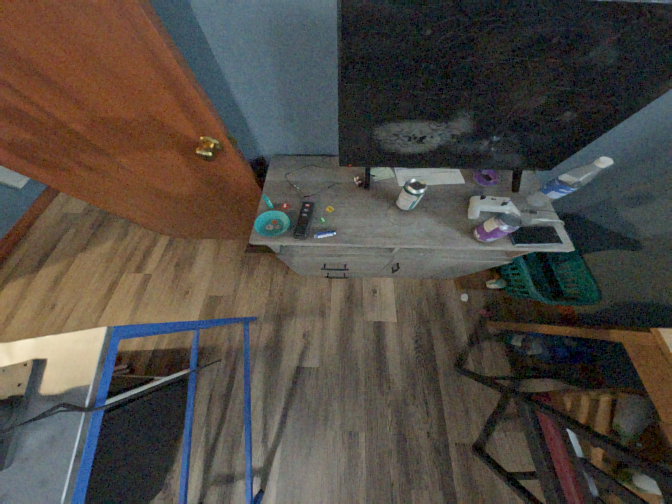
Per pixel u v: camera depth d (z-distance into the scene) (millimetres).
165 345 1162
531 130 536
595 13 322
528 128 530
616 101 455
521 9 321
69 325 1207
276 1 401
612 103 460
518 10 322
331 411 1030
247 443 879
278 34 451
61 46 376
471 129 539
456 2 316
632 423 618
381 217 660
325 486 909
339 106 488
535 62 390
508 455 956
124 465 708
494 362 1127
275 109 624
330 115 640
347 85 440
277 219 652
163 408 867
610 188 961
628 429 617
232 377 1094
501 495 896
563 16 327
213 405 1039
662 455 624
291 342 1171
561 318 1231
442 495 896
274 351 1150
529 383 1084
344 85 441
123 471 705
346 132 558
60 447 349
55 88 452
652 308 877
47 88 452
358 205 682
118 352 1145
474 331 1198
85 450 362
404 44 369
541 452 661
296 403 1044
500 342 1172
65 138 592
